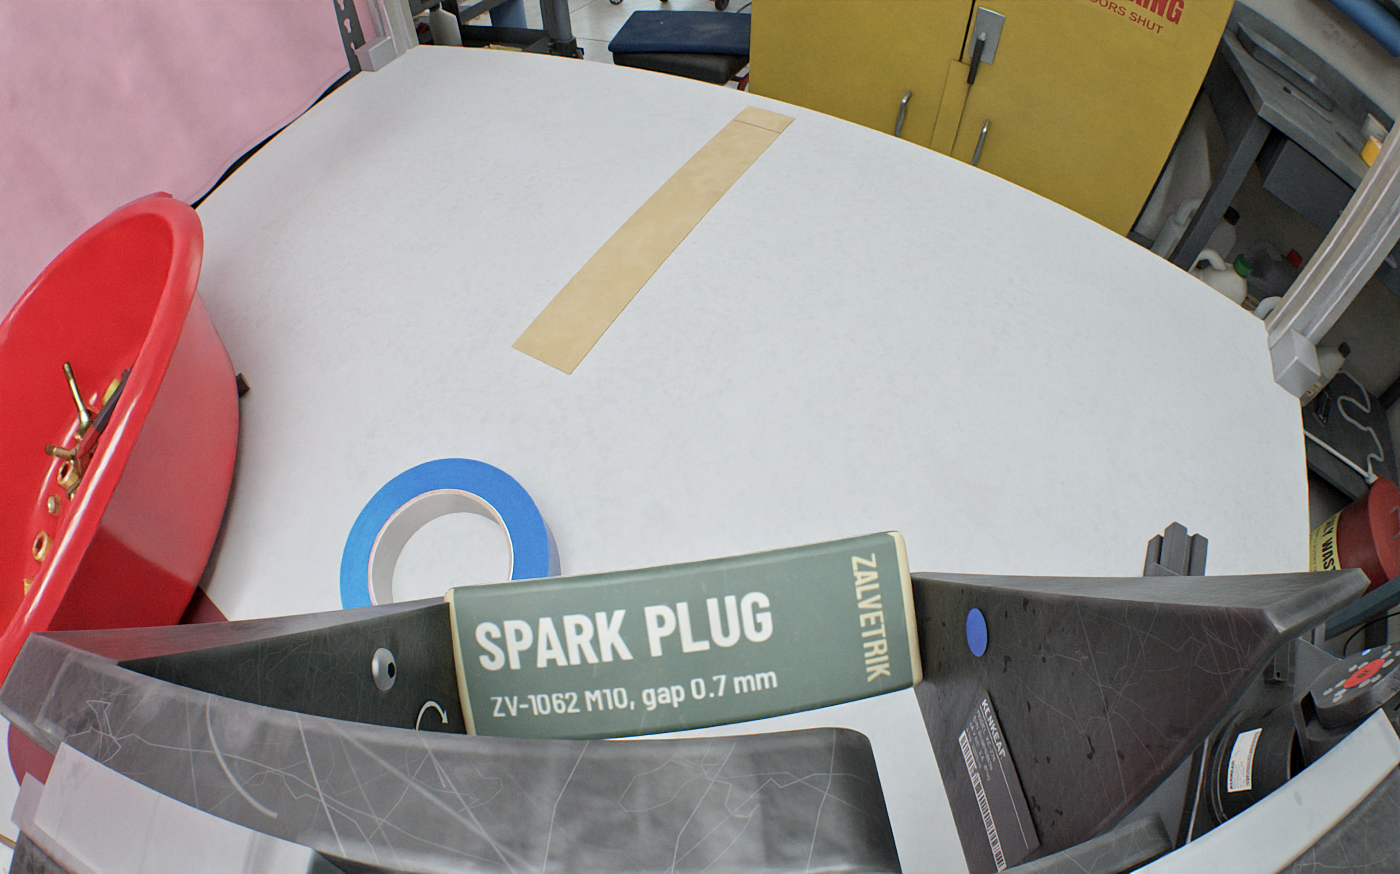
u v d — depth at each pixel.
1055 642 0.063
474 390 0.358
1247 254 1.161
